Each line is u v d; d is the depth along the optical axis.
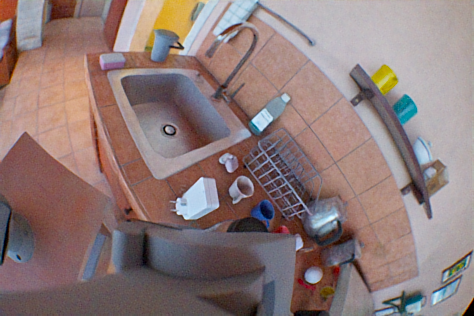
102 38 1.733
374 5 0.288
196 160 0.458
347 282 0.425
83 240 0.195
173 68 0.674
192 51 0.889
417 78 0.290
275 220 0.501
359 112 0.497
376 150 0.480
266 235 0.074
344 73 0.487
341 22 0.412
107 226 0.437
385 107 0.321
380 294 0.496
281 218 0.522
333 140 0.587
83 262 0.171
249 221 0.224
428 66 0.234
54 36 1.083
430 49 0.196
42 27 0.717
